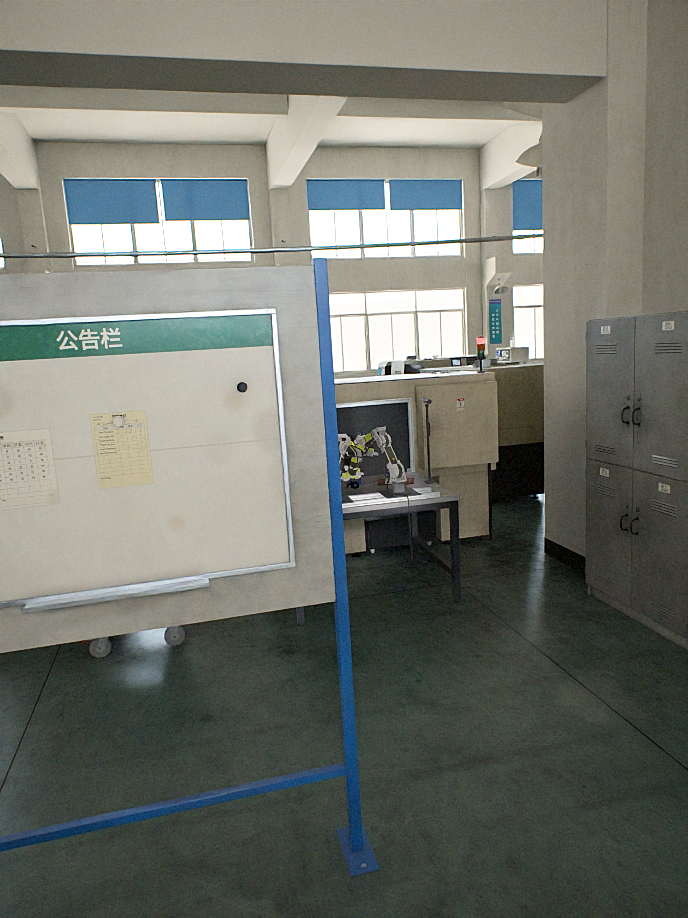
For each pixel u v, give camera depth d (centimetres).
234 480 191.2
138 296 178.5
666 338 336.3
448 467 537.5
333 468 199.6
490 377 534.6
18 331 171.2
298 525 199.6
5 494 176.3
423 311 1847.7
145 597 191.4
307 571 202.6
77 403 177.4
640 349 356.0
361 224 1767.2
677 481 338.8
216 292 183.4
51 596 182.8
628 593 386.9
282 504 195.9
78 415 177.9
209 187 1650.7
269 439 191.9
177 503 188.1
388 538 540.3
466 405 517.8
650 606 368.9
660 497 352.3
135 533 186.5
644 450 360.9
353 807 219.3
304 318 190.6
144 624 192.5
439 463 519.6
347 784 218.6
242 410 188.7
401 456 502.5
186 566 191.5
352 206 1746.3
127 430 181.6
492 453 529.8
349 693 212.5
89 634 189.0
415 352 1865.3
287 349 190.7
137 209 1617.2
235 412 188.3
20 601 180.9
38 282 171.9
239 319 184.6
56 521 180.7
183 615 195.0
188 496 188.6
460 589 429.6
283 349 190.4
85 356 176.1
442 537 551.4
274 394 190.3
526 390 669.4
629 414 370.1
